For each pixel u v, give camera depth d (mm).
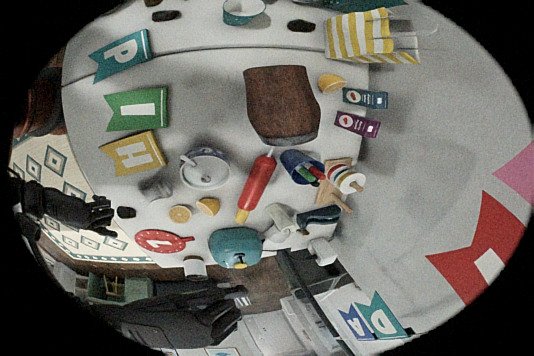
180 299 91
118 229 1349
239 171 499
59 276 1063
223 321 91
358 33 242
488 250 67
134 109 328
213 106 387
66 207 139
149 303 74
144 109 334
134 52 247
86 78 242
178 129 394
